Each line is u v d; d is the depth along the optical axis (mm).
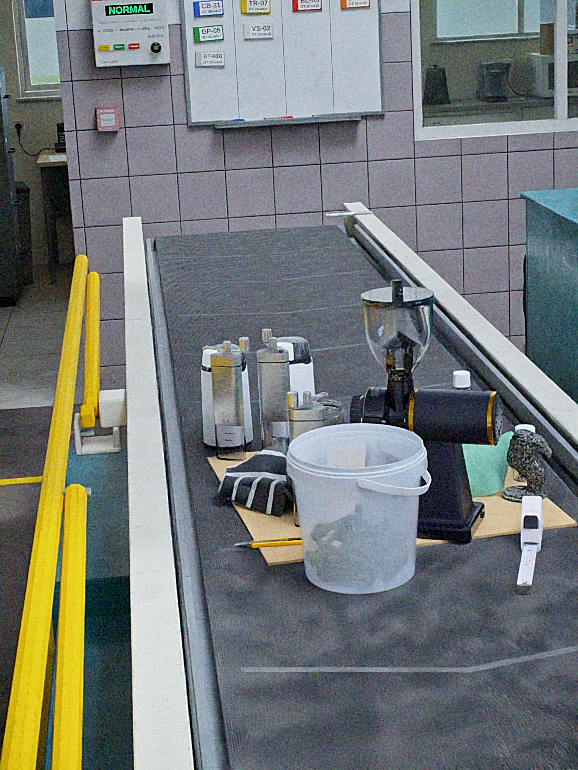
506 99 9642
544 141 6520
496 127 6533
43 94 9770
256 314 3820
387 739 1698
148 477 2459
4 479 5705
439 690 1805
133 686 1740
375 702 1784
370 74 6357
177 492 2418
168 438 2701
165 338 3715
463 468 2292
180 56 6269
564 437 2784
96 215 6398
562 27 6456
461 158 6501
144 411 2832
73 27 6194
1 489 5597
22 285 9331
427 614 2017
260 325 3700
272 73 6313
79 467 3545
